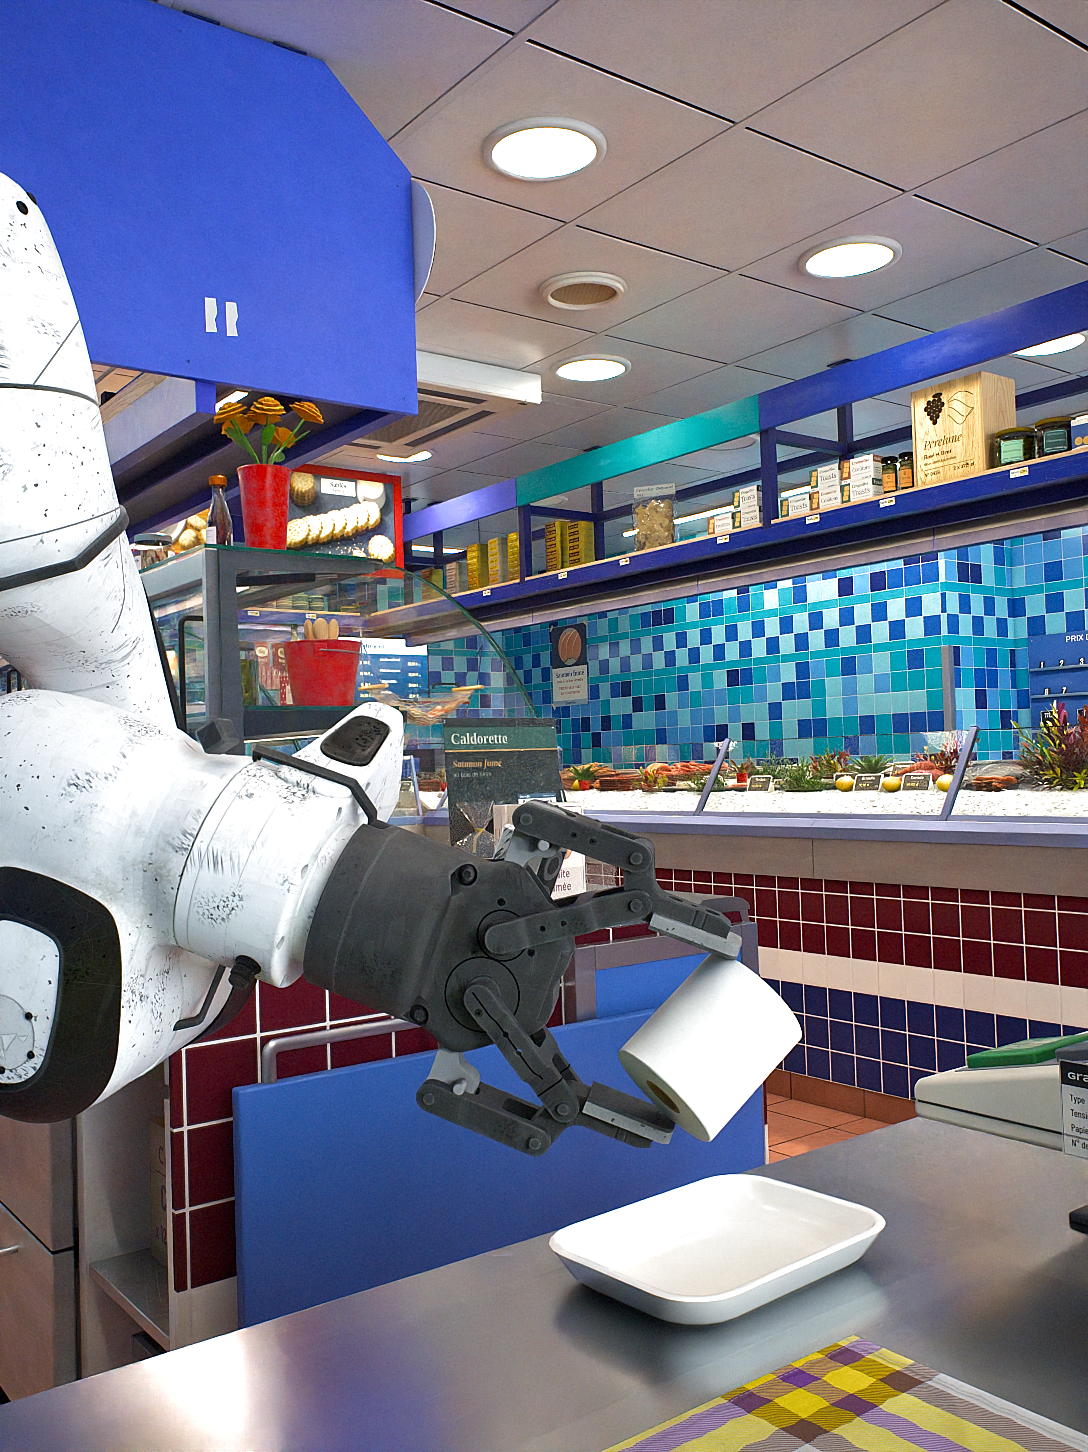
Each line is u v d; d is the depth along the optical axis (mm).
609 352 4272
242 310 2332
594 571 4906
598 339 4138
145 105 2236
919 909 3727
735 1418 468
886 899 3822
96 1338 1854
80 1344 1893
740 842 4291
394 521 5885
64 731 526
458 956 522
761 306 3882
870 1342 525
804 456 4586
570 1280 601
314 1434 469
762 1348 526
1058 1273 592
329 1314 572
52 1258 1851
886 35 2441
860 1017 3905
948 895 3647
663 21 2370
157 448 2538
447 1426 472
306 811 515
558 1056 535
